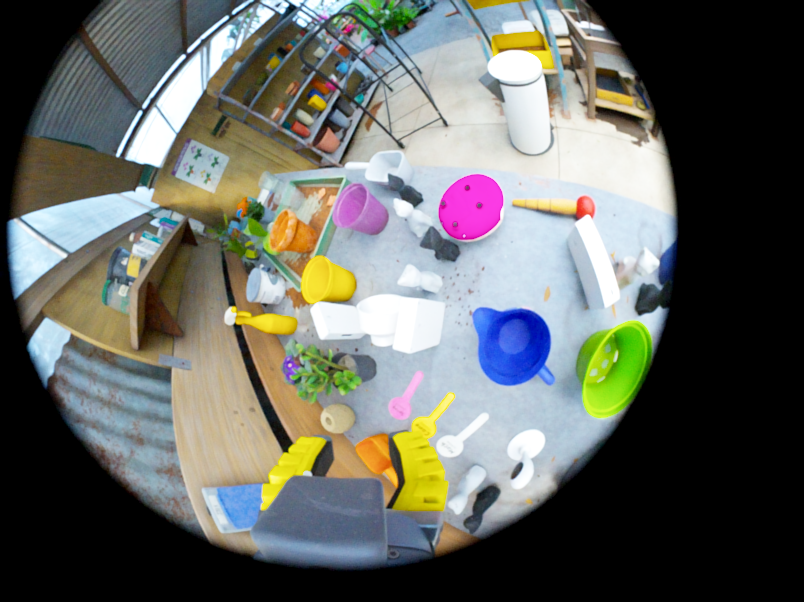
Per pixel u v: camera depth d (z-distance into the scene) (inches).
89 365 5.89
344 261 23.51
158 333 15.93
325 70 94.99
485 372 6.43
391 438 3.00
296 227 26.17
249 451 9.07
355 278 21.34
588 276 5.15
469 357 10.51
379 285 18.74
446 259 14.37
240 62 57.34
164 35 27.70
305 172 41.52
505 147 40.22
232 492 3.79
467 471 5.45
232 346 22.67
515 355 8.04
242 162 85.51
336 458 10.70
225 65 54.23
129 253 15.62
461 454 6.77
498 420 6.65
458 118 54.48
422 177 18.90
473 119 49.84
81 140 19.32
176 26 29.03
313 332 23.32
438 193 17.00
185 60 49.98
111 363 9.02
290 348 19.50
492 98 45.02
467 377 9.93
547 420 3.99
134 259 15.68
